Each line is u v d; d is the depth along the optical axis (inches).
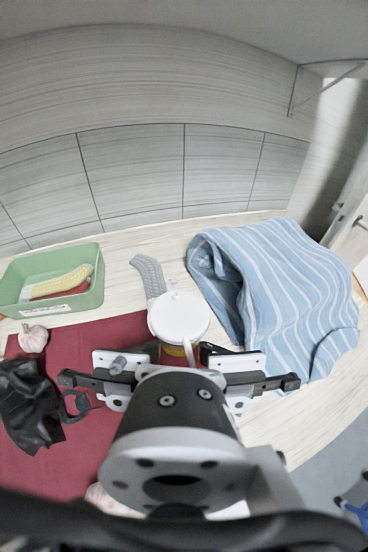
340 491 12.66
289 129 12.20
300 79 8.29
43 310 10.43
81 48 4.82
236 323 11.12
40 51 4.10
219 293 12.81
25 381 6.90
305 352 9.52
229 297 12.43
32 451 4.28
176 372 3.20
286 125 11.84
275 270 10.34
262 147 13.19
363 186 11.97
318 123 11.93
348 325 10.61
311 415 6.78
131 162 11.60
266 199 18.30
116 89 7.44
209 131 11.22
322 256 11.60
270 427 6.69
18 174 8.97
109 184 12.35
